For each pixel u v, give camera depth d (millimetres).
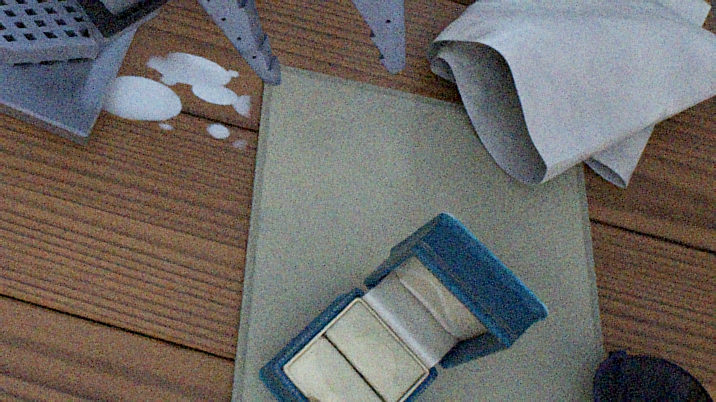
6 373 395
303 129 467
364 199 448
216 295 420
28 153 451
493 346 341
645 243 450
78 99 453
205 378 400
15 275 418
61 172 447
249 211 443
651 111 450
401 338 391
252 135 466
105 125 462
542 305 338
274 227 437
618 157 465
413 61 498
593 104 446
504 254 438
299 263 428
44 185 443
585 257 441
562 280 434
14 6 459
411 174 458
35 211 435
